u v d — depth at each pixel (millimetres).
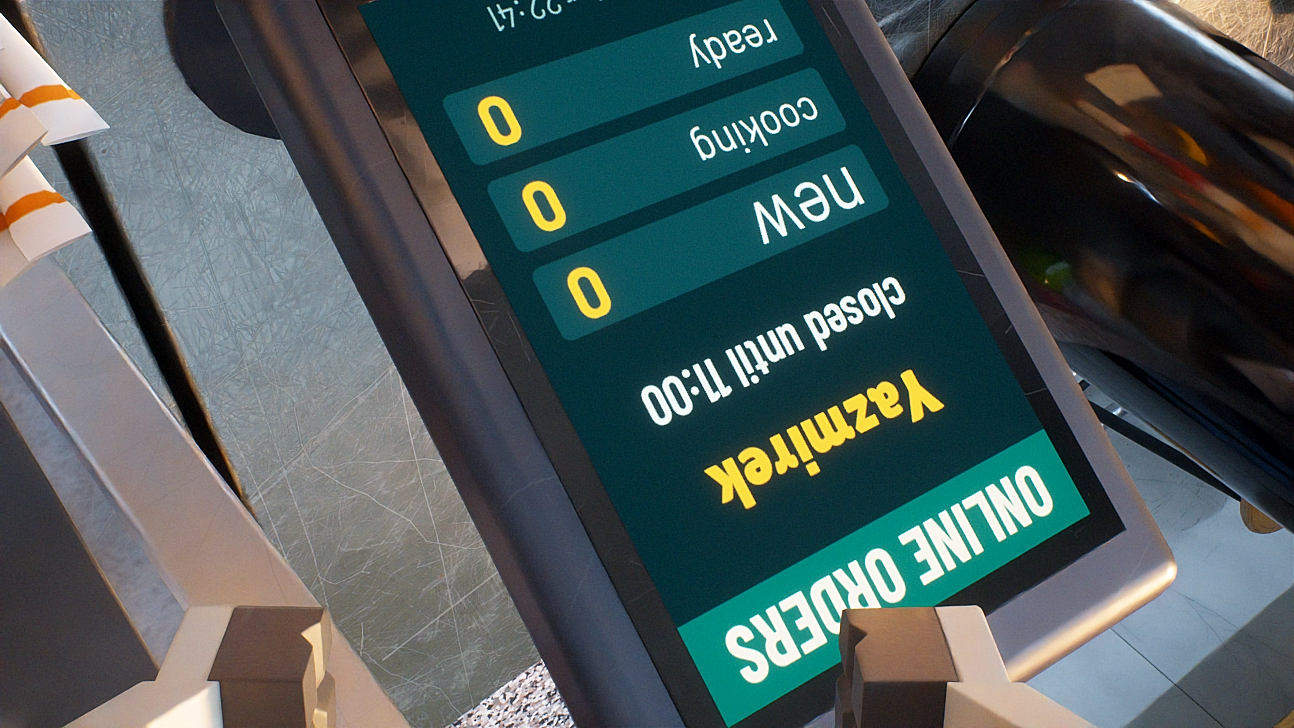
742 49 420
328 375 625
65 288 434
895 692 172
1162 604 2748
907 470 397
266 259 574
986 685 171
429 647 767
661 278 389
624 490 367
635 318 382
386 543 704
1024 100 709
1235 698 2632
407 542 712
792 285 402
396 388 652
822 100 424
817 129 420
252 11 376
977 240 430
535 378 368
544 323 373
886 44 442
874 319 408
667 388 380
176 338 570
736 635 366
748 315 394
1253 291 643
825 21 433
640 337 381
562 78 396
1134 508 421
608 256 385
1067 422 422
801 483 385
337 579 698
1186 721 2616
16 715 557
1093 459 421
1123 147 682
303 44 374
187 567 375
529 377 368
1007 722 164
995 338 421
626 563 362
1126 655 2697
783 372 393
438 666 780
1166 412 688
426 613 750
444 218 372
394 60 380
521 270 375
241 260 568
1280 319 636
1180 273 662
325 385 627
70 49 483
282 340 600
